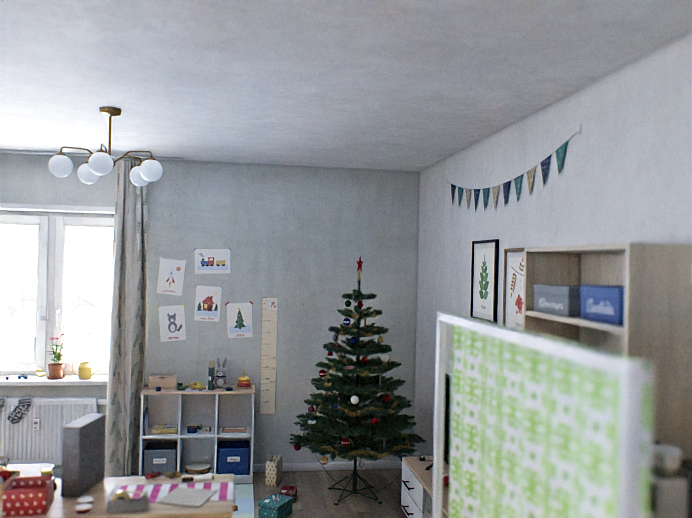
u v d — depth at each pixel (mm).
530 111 3468
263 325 5556
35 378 5326
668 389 2119
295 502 4866
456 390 2387
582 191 2978
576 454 1521
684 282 2128
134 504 2449
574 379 1543
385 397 4788
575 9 2089
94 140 4636
